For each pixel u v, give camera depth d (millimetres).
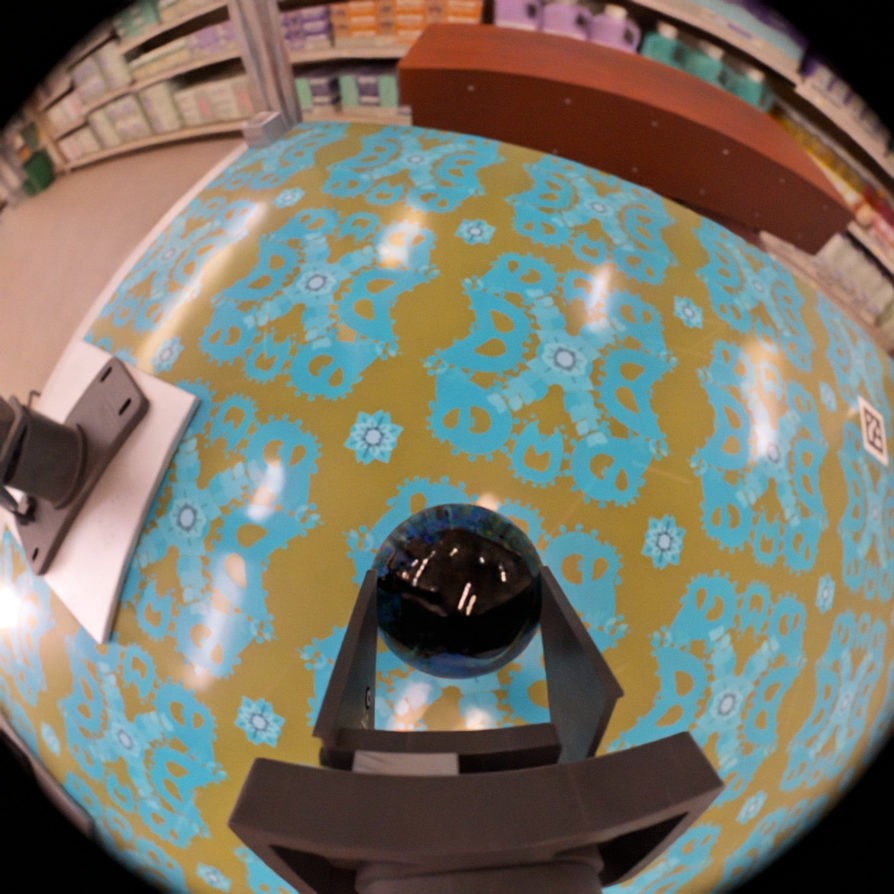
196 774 139
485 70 391
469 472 212
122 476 196
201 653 171
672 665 173
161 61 990
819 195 401
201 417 220
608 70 444
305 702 166
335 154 322
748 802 125
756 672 166
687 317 256
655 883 105
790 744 139
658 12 687
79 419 198
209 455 212
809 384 242
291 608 184
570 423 223
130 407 202
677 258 279
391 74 1144
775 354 250
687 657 174
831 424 229
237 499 203
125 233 1332
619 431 222
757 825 111
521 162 318
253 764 50
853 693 143
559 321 248
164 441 205
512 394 229
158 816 118
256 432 218
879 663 147
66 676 148
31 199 1850
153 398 215
